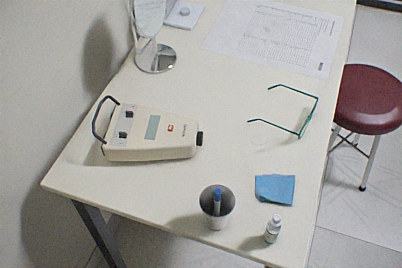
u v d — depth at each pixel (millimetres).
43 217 1099
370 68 1500
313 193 890
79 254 1390
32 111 929
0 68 795
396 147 1889
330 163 1838
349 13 1282
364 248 1593
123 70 1134
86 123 1018
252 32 1229
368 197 1730
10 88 838
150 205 876
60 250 1247
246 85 1093
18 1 793
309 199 881
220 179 914
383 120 1356
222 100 1061
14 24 800
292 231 836
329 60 1149
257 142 976
